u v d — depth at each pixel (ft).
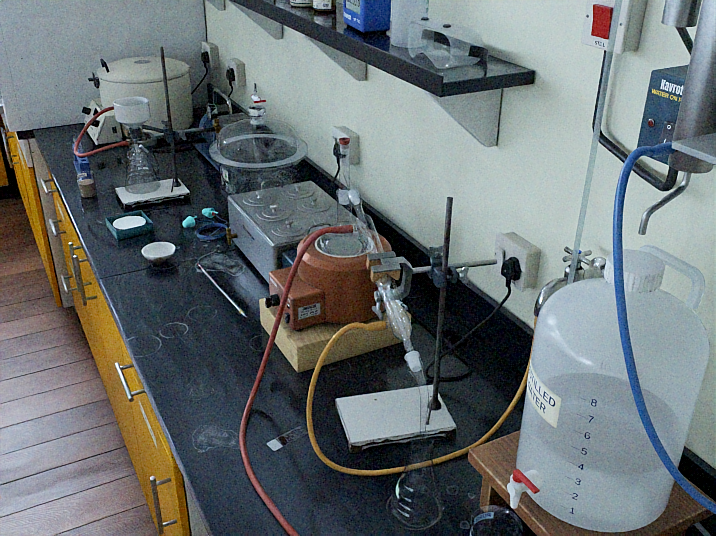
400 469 4.238
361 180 6.803
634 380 2.973
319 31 5.370
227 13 9.080
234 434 4.518
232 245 6.710
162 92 8.820
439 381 4.997
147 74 8.738
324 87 7.079
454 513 3.991
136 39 9.590
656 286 3.103
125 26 9.461
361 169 6.755
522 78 4.387
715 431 3.810
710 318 3.687
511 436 3.994
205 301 5.862
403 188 6.144
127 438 7.816
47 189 8.905
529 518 3.526
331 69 6.862
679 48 3.514
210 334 5.459
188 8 9.725
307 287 5.066
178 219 7.177
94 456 8.538
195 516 5.514
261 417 4.658
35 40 9.052
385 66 4.643
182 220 7.158
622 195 2.854
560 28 4.172
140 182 7.977
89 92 9.599
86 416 9.141
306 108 7.565
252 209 6.302
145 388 4.987
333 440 4.481
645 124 3.476
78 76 9.455
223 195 7.695
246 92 9.082
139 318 5.638
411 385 4.956
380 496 4.092
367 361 5.187
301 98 7.623
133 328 5.518
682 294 3.810
